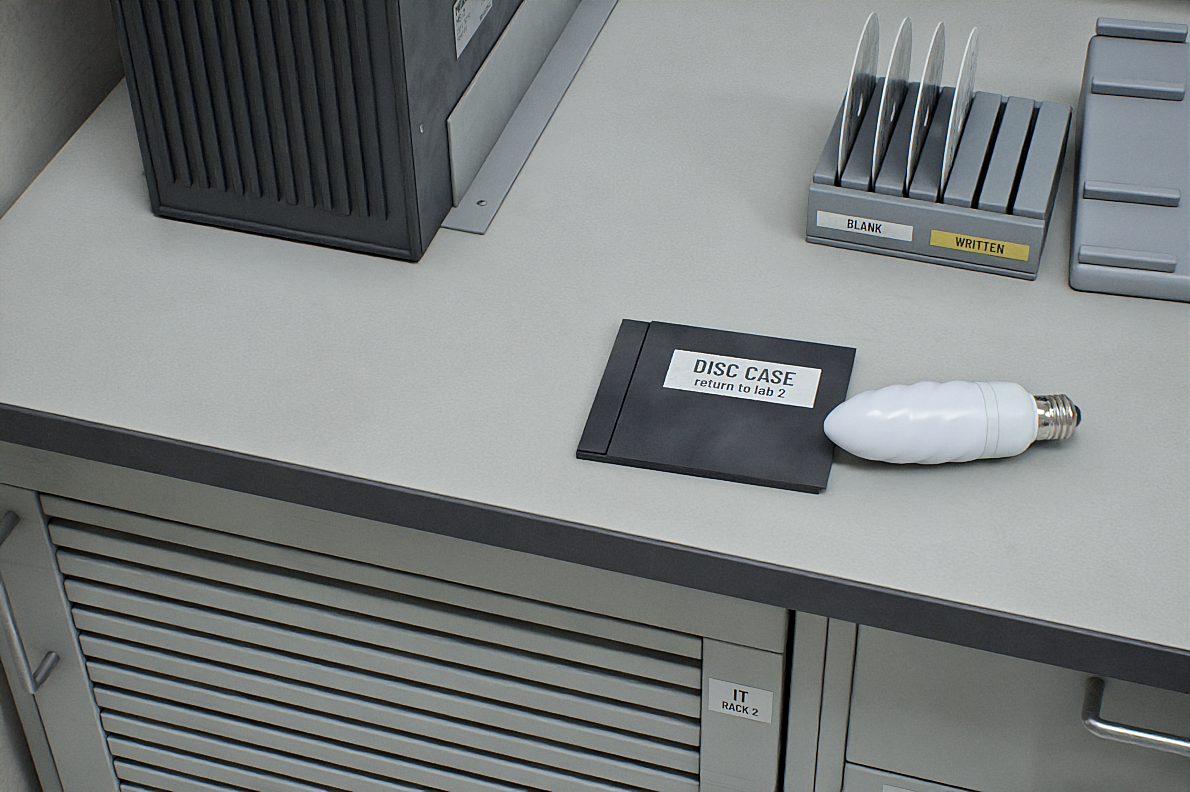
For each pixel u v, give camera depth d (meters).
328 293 1.317
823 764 1.289
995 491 1.170
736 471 1.177
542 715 1.347
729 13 1.561
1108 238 1.301
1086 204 1.316
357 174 1.299
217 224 1.366
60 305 1.313
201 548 1.336
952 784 1.260
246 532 1.305
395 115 1.264
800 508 1.163
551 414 1.226
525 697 1.334
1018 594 1.111
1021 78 1.487
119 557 1.368
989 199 1.294
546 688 1.328
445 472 1.191
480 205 1.379
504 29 1.414
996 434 1.163
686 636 1.248
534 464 1.194
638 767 1.349
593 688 1.306
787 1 1.572
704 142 1.434
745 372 1.241
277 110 1.284
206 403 1.240
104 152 1.440
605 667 1.289
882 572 1.125
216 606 1.371
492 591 1.278
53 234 1.370
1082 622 1.095
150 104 1.319
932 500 1.166
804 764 1.295
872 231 1.323
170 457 1.224
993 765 1.237
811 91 1.479
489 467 1.193
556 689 1.327
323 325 1.293
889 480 1.179
